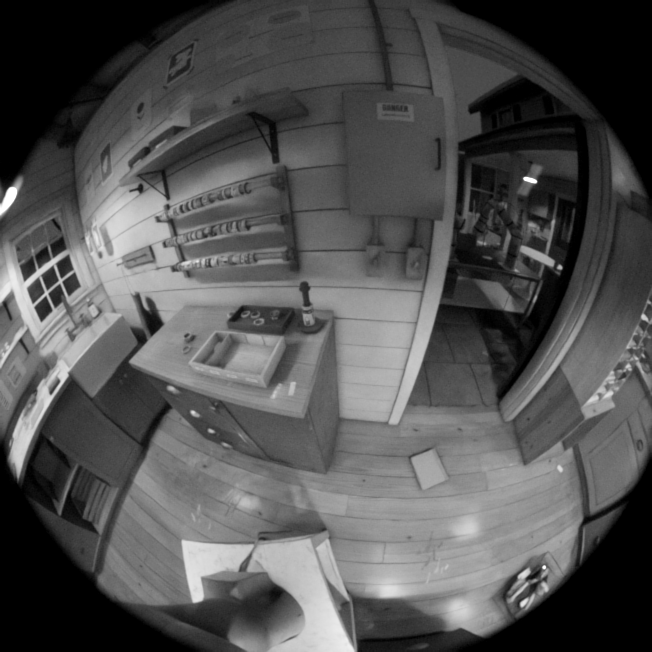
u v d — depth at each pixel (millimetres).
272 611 123
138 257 744
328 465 1000
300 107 338
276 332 716
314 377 581
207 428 905
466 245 1970
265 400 503
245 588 160
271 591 199
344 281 735
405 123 318
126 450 861
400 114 305
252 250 721
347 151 396
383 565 566
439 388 1456
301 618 131
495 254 1973
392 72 262
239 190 520
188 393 660
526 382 919
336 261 694
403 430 1229
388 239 611
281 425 631
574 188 1331
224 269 794
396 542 667
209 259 691
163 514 697
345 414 1307
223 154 498
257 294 843
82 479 534
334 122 410
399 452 1111
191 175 548
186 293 922
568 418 538
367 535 727
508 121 2369
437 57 169
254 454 1002
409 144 352
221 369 535
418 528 709
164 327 823
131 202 620
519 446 910
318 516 838
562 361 683
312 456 775
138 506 671
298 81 321
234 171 538
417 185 415
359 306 787
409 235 587
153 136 414
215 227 612
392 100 283
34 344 387
